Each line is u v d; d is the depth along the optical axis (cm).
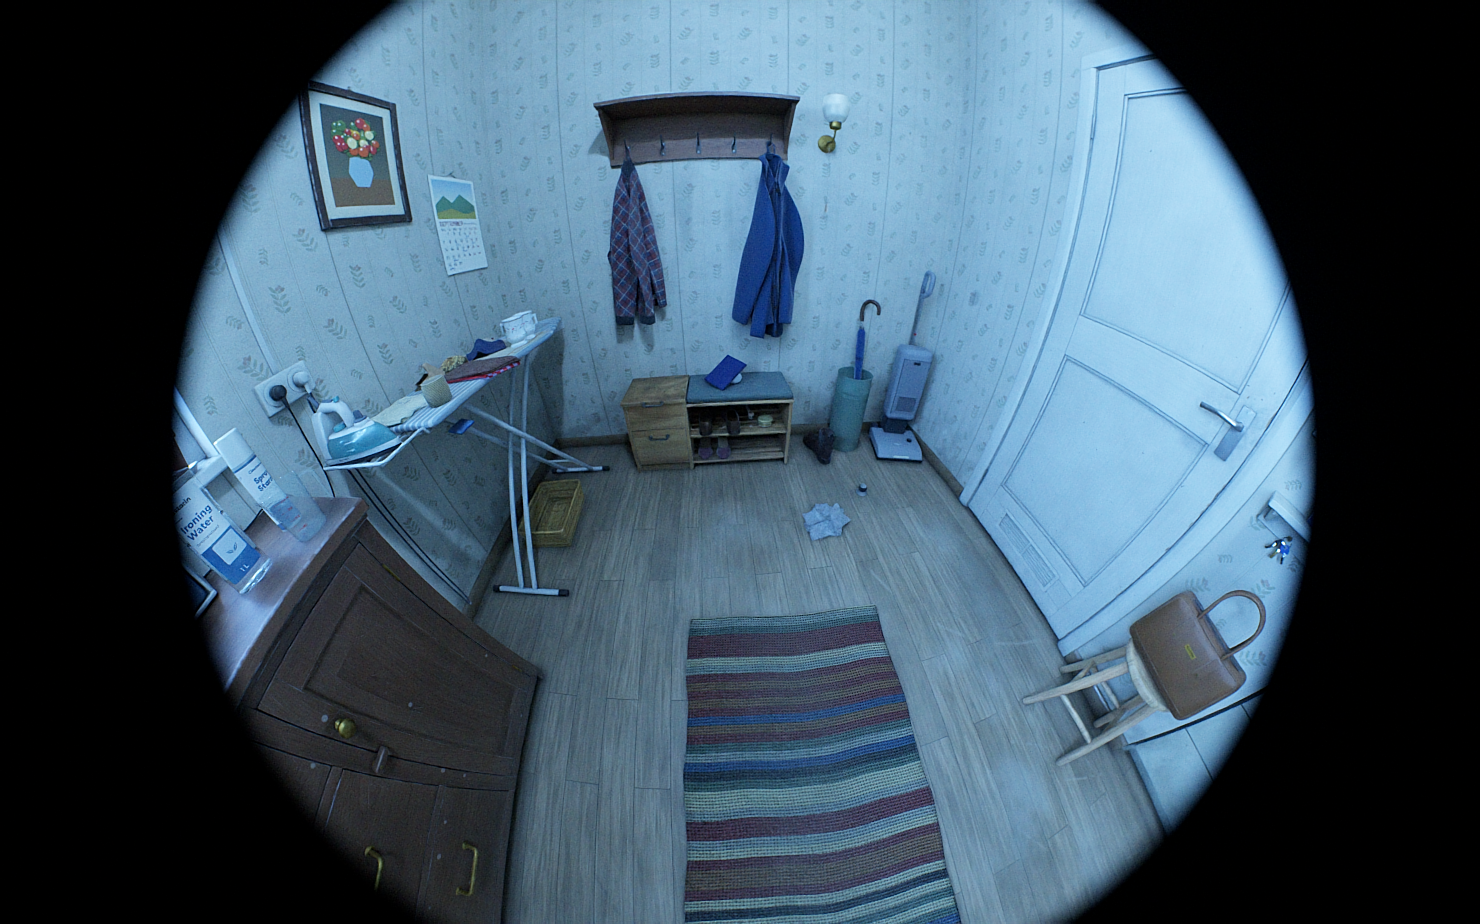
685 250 131.8
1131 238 44.5
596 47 65.1
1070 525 83.6
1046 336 88.3
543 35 55.1
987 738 60.8
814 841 46.2
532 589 105.5
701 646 94.9
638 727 72.3
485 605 98.5
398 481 68.5
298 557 19.6
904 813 48.7
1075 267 67.9
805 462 178.2
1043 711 61.7
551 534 119.0
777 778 61.3
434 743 32.0
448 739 36.2
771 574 119.8
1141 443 55.4
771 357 170.3
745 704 79.5
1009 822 38.2
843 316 158.6
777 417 175.0
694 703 79.1
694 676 86.3
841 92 87.6
